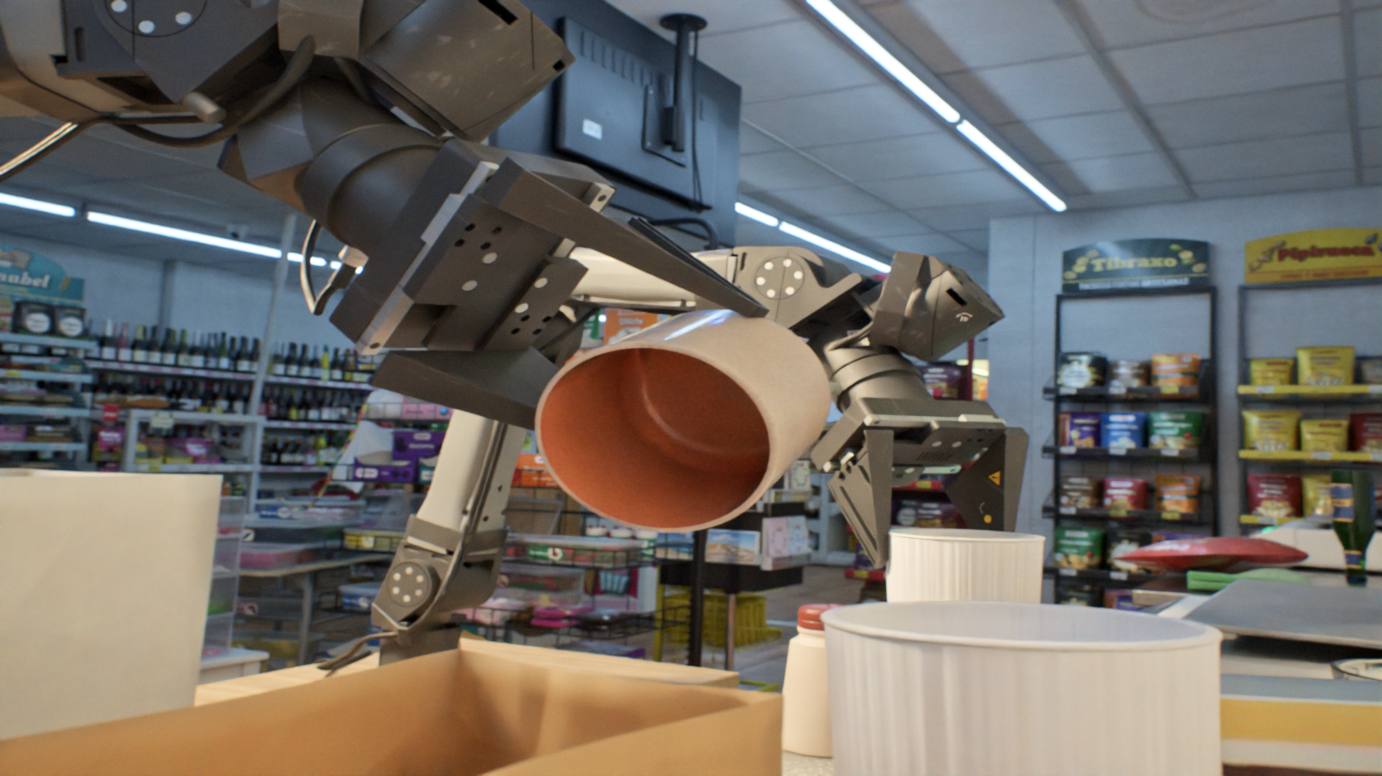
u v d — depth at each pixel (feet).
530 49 1.480
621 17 10.310
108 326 23.037
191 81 1.454
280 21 1.429
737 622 13.312
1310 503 15.509
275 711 0.771
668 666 3.608
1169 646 0.823
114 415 17.368
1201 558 5.953
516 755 0.868
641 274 2.848
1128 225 17.805
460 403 1.403
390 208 1.383
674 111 10.599
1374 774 0.971
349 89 1.531
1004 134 14.169
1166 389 16.149
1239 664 2.309
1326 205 16.634
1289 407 16.544
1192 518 15.828
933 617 1.077
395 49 1.452
